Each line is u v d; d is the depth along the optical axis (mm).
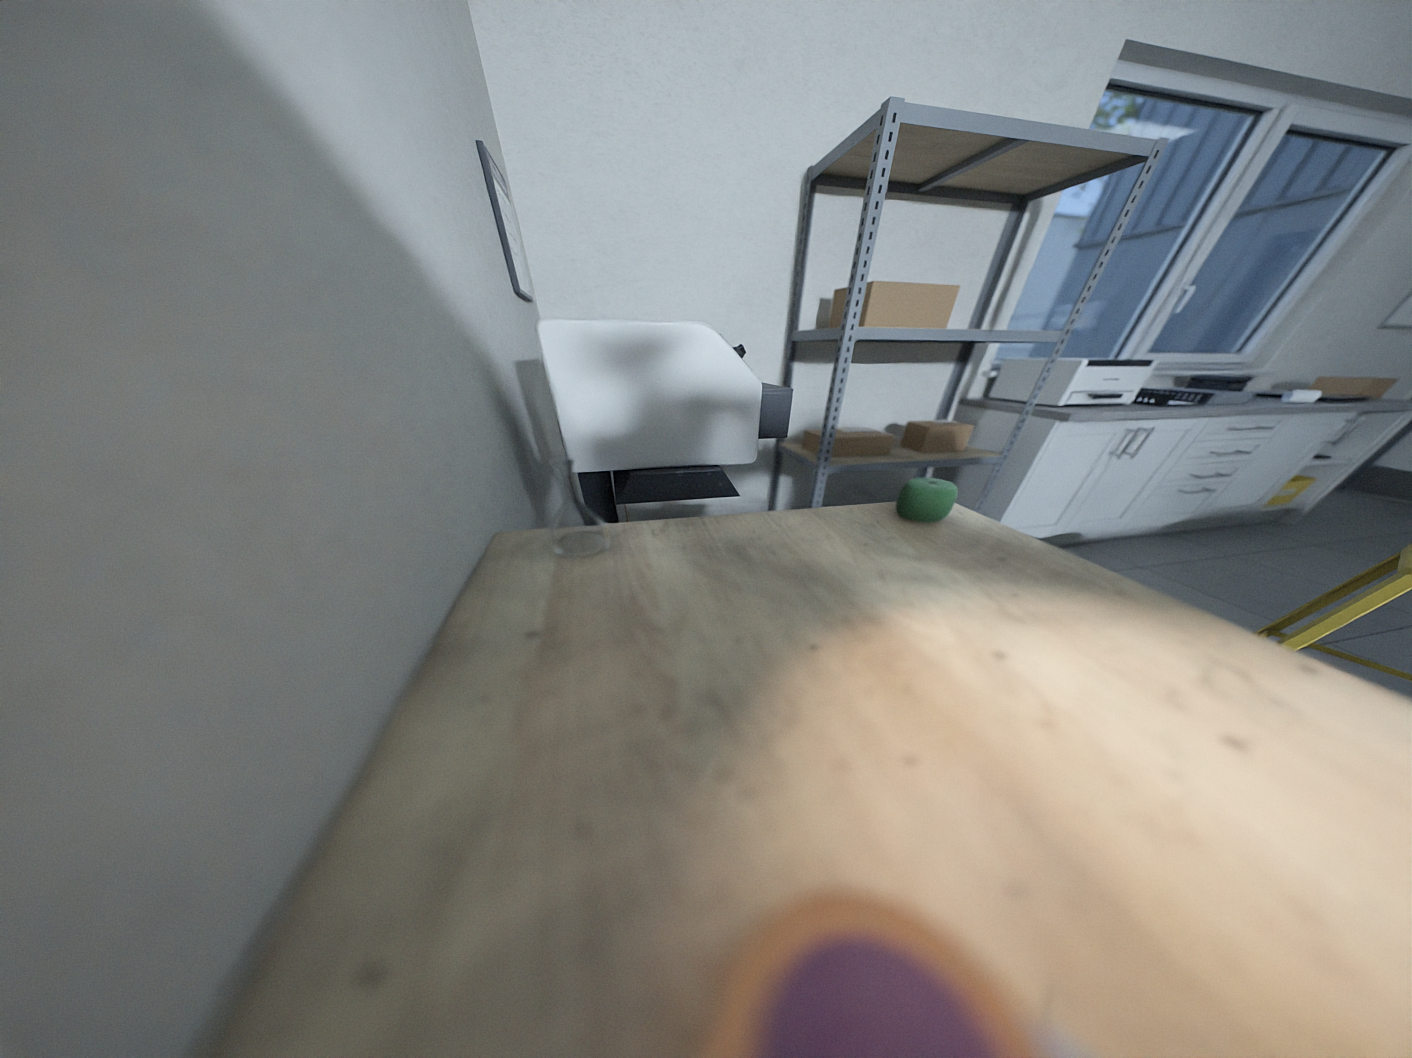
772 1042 122
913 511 603
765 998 132
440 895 191
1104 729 278
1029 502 1808
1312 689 312
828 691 307
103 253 160
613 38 1054
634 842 212
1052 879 199
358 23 403
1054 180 1346
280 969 168
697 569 475
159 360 174
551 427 1257
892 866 203
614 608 403
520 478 769
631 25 1048
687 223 1322
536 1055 148
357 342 319
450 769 248
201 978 155
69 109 156
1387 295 2123
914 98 1251
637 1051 149
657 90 1127
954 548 531
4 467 126
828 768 250
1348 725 282
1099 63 1294
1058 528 1959
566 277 1341
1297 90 1513
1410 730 279
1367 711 294
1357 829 221
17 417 130
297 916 183
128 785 143
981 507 1846
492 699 297
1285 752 263
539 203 1218
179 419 179
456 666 328
